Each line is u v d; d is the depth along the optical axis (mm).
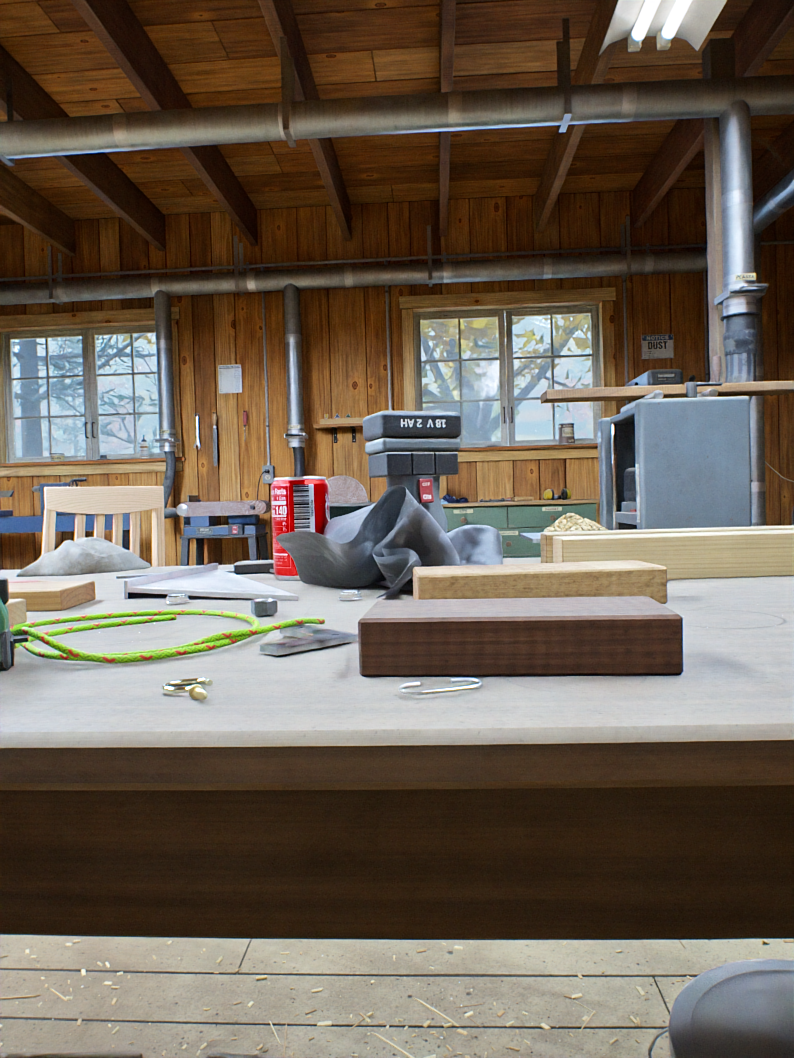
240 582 761
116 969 1463
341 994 1373
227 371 4765
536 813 345
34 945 1550
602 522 2619
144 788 291
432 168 4208
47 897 360
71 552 1004
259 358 4754
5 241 4825
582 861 344
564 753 278
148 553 4837
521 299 4631
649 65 3238
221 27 2889
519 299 4632
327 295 4716
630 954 1464
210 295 4759
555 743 278
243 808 353
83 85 3255
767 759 274
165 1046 1248
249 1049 1237
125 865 357
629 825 342
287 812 351
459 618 366
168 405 4614
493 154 4054
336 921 352
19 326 4820
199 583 750
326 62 3149
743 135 2532
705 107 2550
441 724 290
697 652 405
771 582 699
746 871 340
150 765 287
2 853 360
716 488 2102
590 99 2548
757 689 326
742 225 2542
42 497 4403
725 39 2660
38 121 2670
